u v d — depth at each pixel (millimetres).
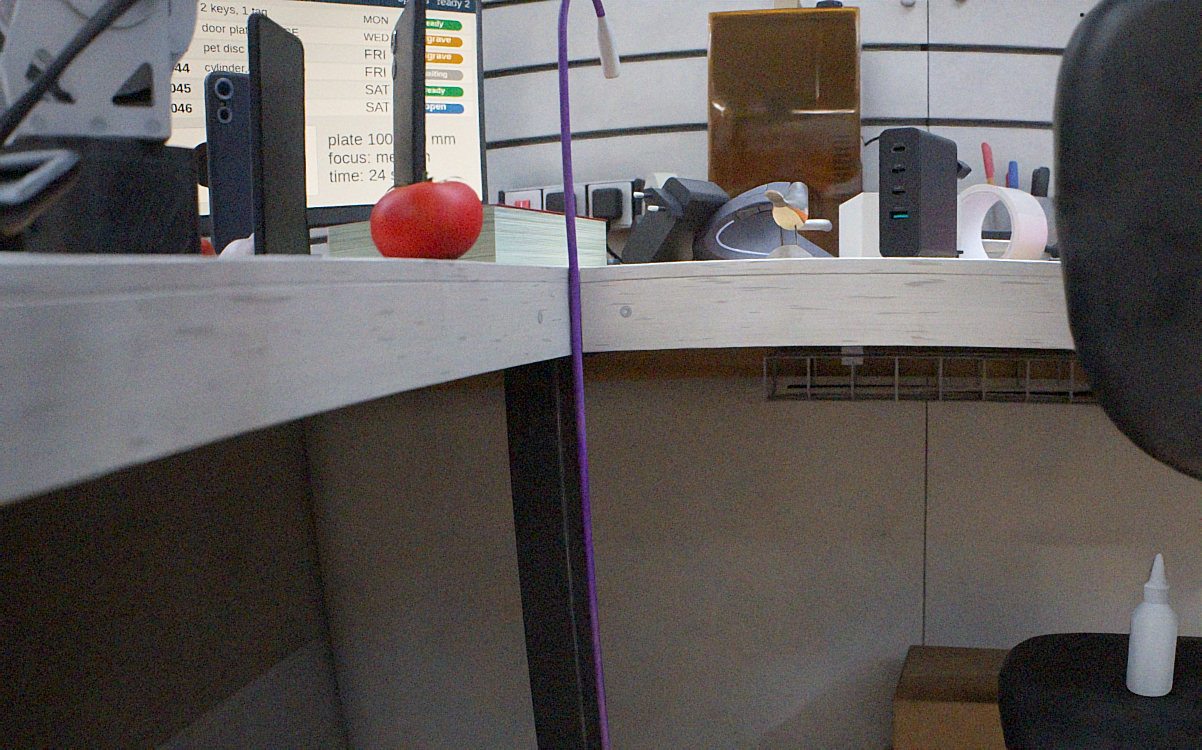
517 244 631
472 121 1115
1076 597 1403
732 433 1345
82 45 272
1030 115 1191
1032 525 1372
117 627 971
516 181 1237
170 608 1068
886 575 1403
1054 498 1358
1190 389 439
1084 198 420
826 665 1450
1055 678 813
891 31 1160
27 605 829
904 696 1181
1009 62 1168
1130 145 404
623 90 1194
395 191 455
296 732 1365
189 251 387
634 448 1356
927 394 1245
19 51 305
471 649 1462
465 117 1108
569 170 577
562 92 560
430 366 419
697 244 806
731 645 1445
